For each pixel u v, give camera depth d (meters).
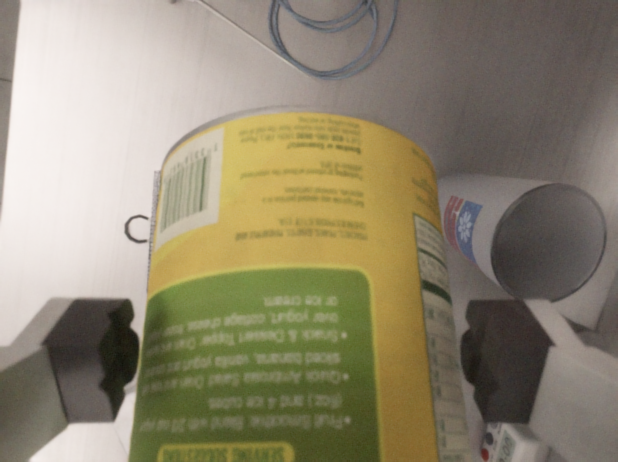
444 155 0.476
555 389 0.085
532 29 0.460
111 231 0.443
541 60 0.469
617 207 0.521
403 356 0.093
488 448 0.553
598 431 0.079
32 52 0.399
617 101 0.491
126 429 0.475
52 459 0.487
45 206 0.429
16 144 0.413
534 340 0.086
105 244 0.445
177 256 0.105
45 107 0.410
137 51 0.411
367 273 0.096
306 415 0.084
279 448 0.082
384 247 0.100
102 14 0.400
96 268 0.449
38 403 0.083
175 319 0.099
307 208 0.099
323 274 0.094
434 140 0.471
